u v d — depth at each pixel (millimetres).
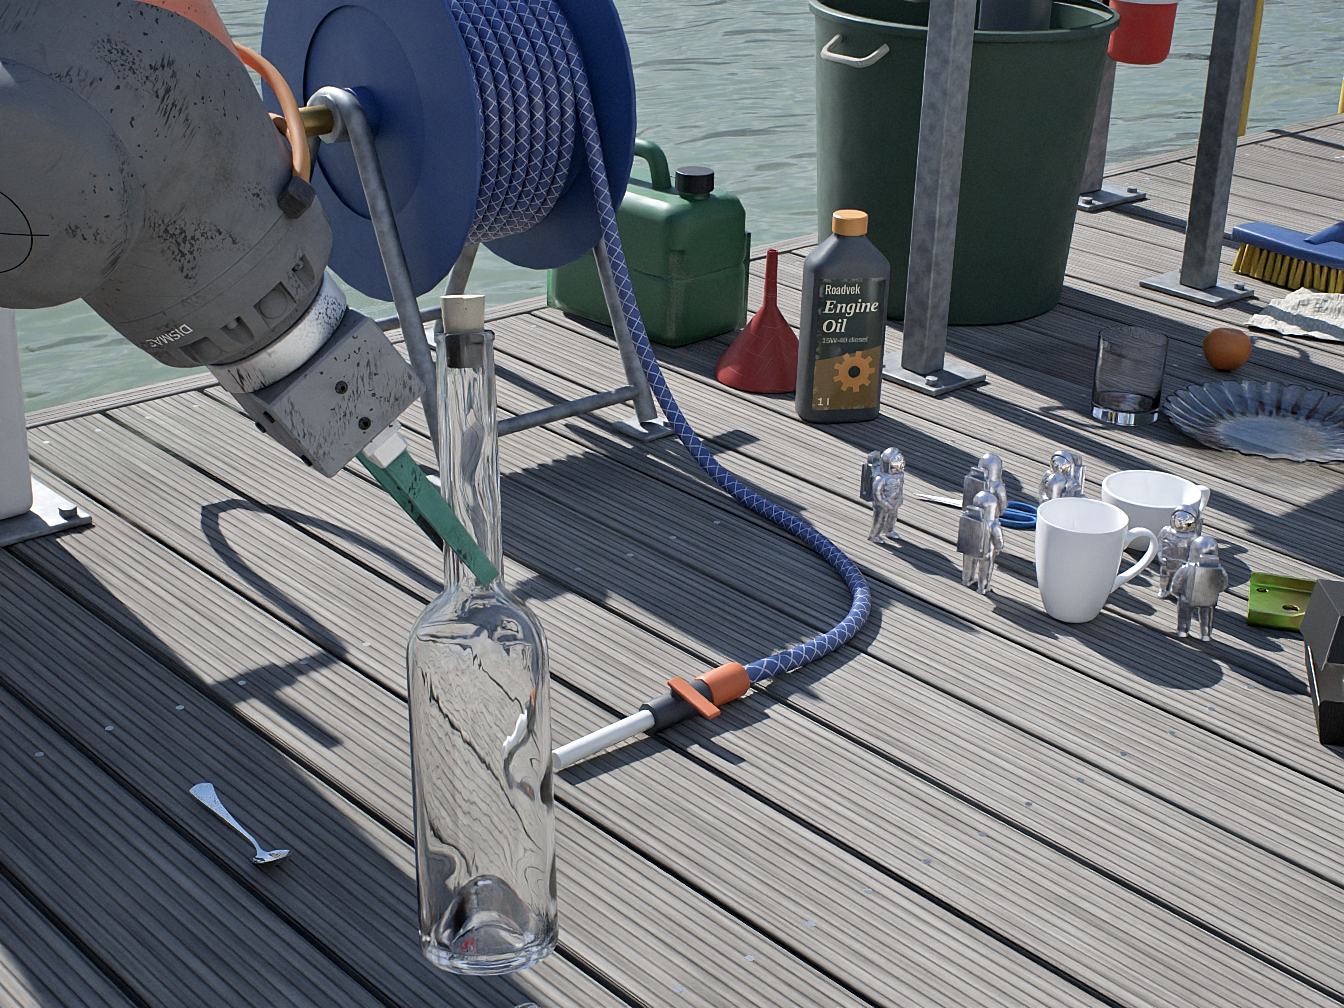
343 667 1772
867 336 2327
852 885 1487
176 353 823
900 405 2432
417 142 2107
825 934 1430
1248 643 1873
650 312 2590
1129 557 2043
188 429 2283
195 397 2378
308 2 2189
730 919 1441
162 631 1824
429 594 1912
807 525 2047
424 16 2038
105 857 1488
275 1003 1337
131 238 753
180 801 1562
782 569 1990
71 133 714
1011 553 2043
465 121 2030
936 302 2477
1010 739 1693
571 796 1588
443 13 2014
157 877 1466
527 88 2132
